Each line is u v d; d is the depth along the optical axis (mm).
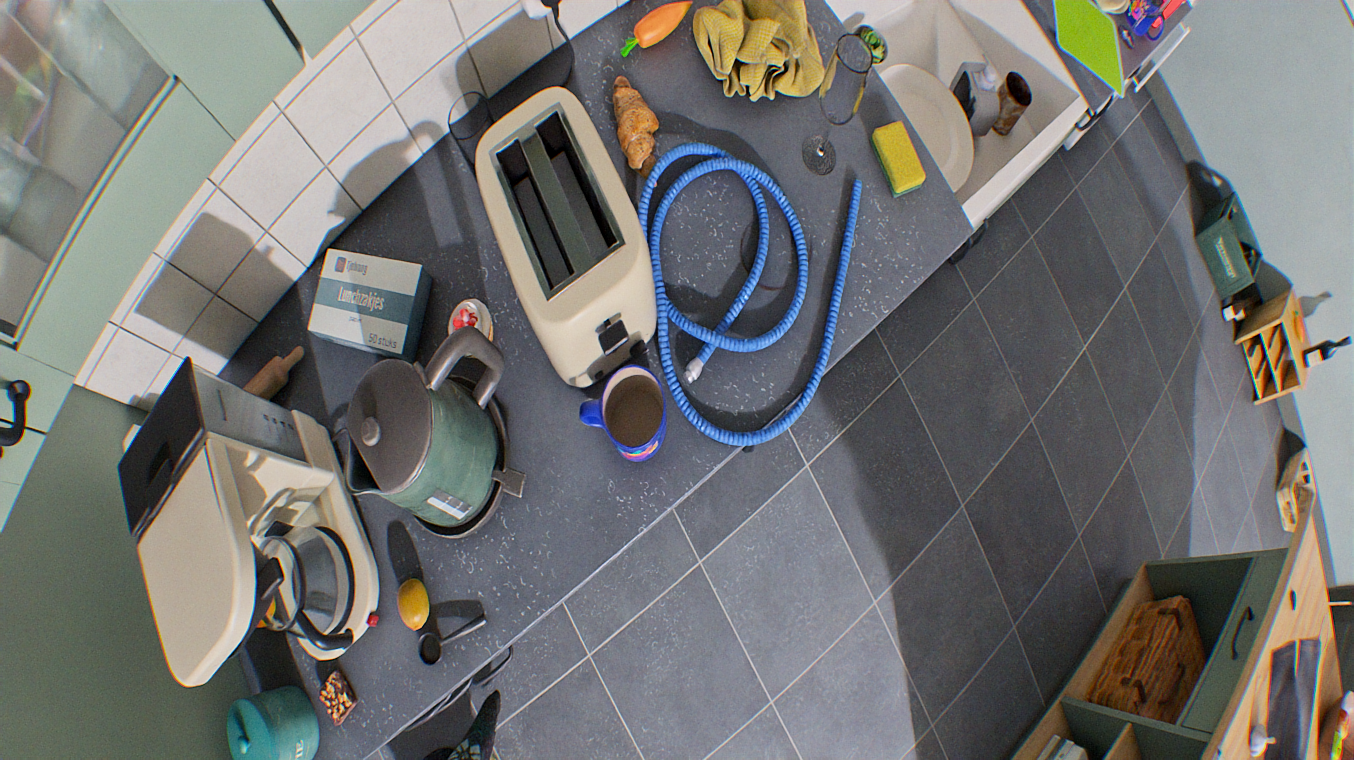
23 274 248
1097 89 908
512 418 797
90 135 265
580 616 1635
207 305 689
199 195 553
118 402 616
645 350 772
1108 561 1644
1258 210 1567
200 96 226
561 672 1609
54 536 400
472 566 765
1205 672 935
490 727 1359
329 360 810
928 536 1668
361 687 734
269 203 673
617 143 861
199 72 216
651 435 786
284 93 570
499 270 830
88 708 371
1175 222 1869
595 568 767
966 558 1656
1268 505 1659
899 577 1651
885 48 1073
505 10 756
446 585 761
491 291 825
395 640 747
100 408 565
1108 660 1472
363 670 739
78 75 280
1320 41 922
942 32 1172
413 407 573
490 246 836
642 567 1657
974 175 1110
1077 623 1614
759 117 870
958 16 1179
